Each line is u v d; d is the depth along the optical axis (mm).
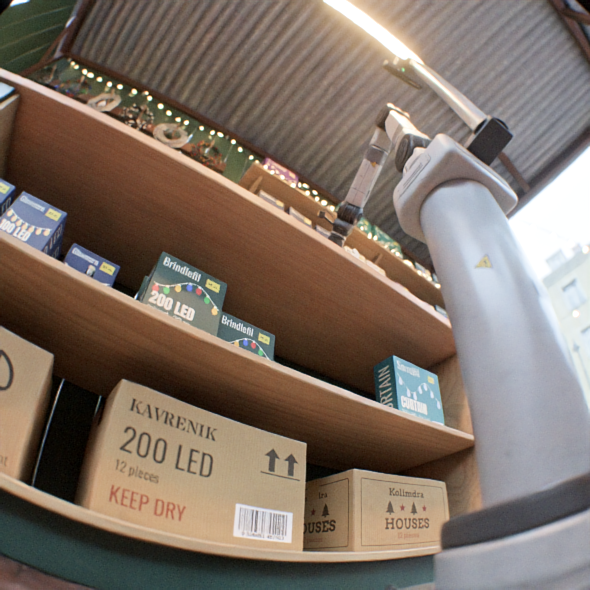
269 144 2210
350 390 1558
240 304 1188
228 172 1868
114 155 778
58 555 317
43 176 805
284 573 501
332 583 534
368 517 752
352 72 1839
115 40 1591
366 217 2620
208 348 674
